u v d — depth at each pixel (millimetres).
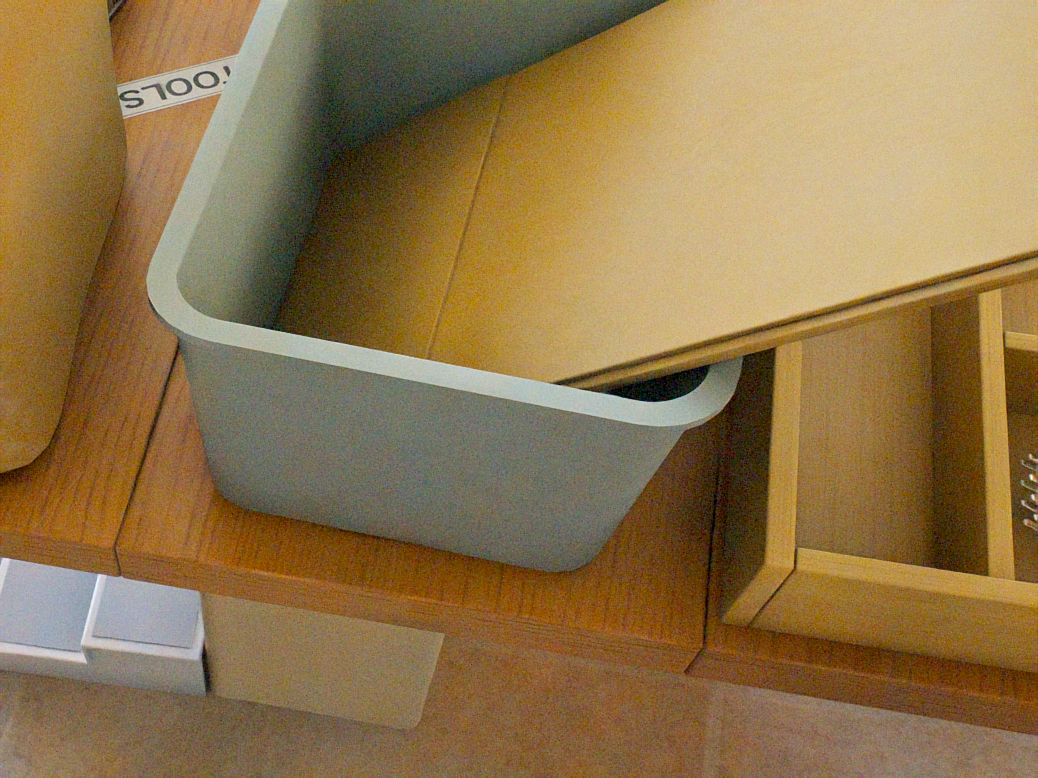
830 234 337
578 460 381
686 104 405
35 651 1141
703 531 468
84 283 500
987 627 420
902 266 316
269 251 475
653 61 428
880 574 409
